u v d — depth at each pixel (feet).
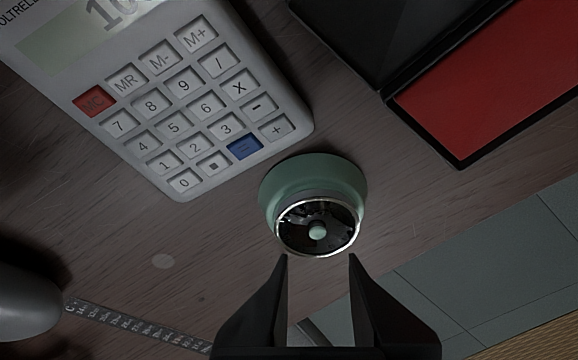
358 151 1.118
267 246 1.286
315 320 5.530
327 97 1.033
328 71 0.998
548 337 5.811
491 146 1.070
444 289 5.295
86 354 1.517
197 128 1.007
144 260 1.296
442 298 5.381
